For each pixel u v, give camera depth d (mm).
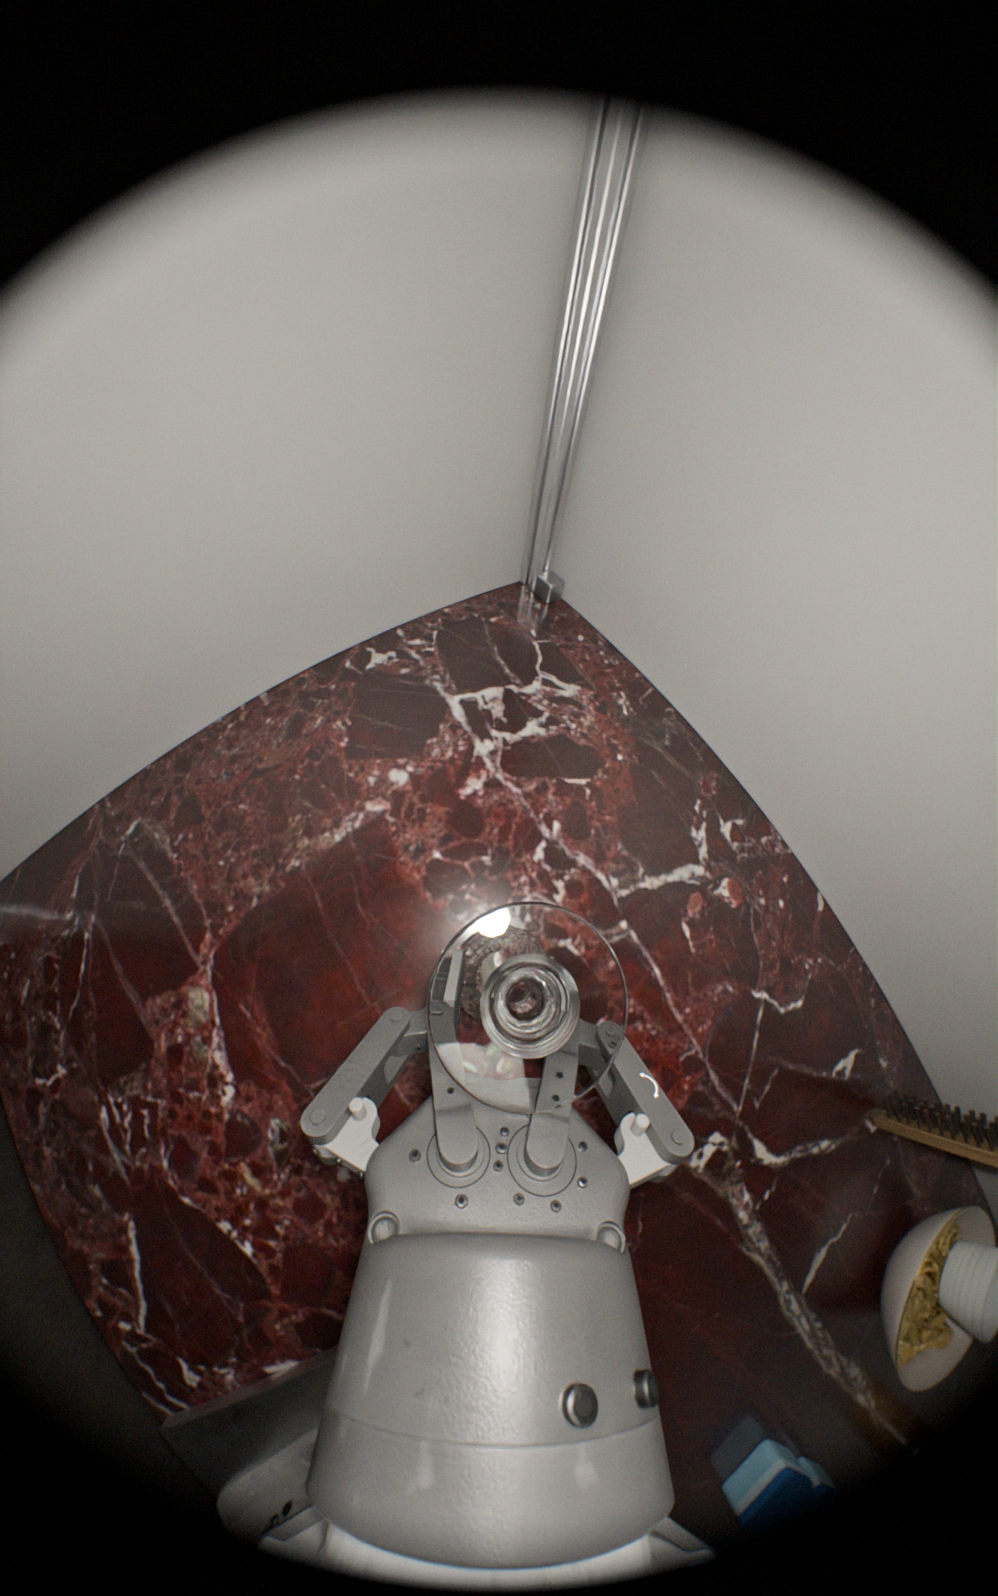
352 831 279
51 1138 160
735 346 119
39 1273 165
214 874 255
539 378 197
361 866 270
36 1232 192
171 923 237
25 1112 161
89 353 65
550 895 277
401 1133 89
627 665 372
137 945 227
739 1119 227
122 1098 185
